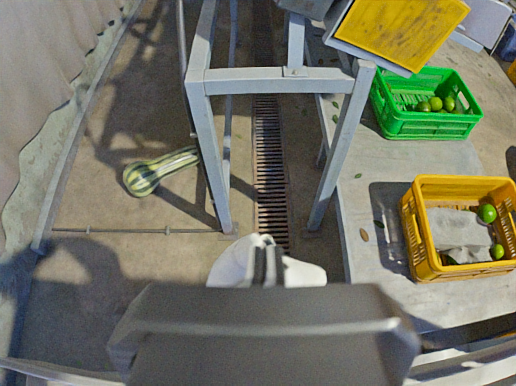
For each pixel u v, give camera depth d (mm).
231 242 1255
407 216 888
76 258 1210
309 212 1322
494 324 1017
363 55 557
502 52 1986
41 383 286
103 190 1392
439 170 1034
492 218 851
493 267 712
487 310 761
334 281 1162
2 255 974
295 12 495
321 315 95
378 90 1171
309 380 74
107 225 1295
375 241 899
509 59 1991
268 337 90
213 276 266
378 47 532
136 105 1693
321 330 90
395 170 1035
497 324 1016
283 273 142
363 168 1040
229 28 2110
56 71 1228
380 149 1084
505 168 1438
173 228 1289
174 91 1743
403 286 822
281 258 158
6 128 966
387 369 75
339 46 541
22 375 925
